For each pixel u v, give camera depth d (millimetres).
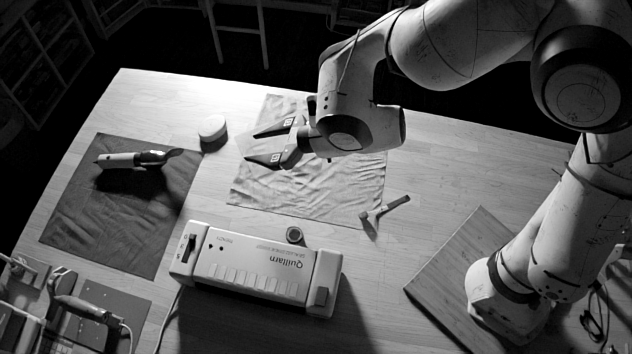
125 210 922
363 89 618
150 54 2567
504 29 340
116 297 800
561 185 473
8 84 1810
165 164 998
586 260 441
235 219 916
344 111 596
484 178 986
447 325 770
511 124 1798
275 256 794
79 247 862
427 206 940
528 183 979
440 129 1073
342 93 601
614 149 351
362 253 874
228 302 808
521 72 2363
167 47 2605
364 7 2701
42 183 1985
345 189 963
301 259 791
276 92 1140
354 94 606
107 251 860
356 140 628
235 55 2546
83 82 2429
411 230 906
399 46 445
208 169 992
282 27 2715
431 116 1098
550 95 302
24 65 1908
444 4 374
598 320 770
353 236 897
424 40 403
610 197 389
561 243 461
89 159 1004
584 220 432
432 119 1092
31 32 1840
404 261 864
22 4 1755
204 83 1161
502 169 1002
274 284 760
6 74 1851
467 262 847
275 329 779
